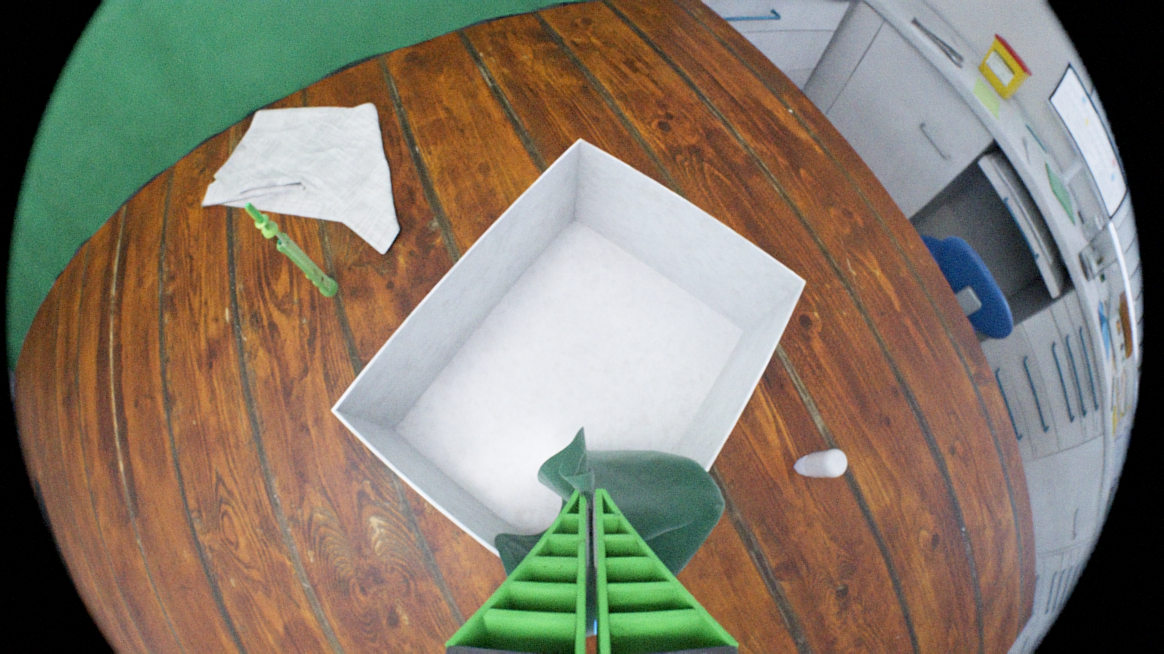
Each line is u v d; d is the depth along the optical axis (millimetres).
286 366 342
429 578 289
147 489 277
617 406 348
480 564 297
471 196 416
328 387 339
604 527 144
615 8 565
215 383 329
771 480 331
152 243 379
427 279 380
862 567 301
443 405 339
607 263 394
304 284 372
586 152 317
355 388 237
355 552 291
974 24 808
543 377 353
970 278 698
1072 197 679
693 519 194
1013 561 284
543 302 377
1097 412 487
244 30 347
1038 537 720
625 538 132
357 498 307
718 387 332
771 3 820
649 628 97
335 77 484
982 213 1187
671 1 588
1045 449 747
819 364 372
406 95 469
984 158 793
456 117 456
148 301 352
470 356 356
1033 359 793
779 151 469
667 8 577
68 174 259
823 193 450
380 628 269
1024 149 678
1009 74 686
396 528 302
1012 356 882
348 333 357
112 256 369
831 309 394
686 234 323
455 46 509
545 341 364
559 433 337
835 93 1228
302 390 335
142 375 320
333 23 425
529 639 100
